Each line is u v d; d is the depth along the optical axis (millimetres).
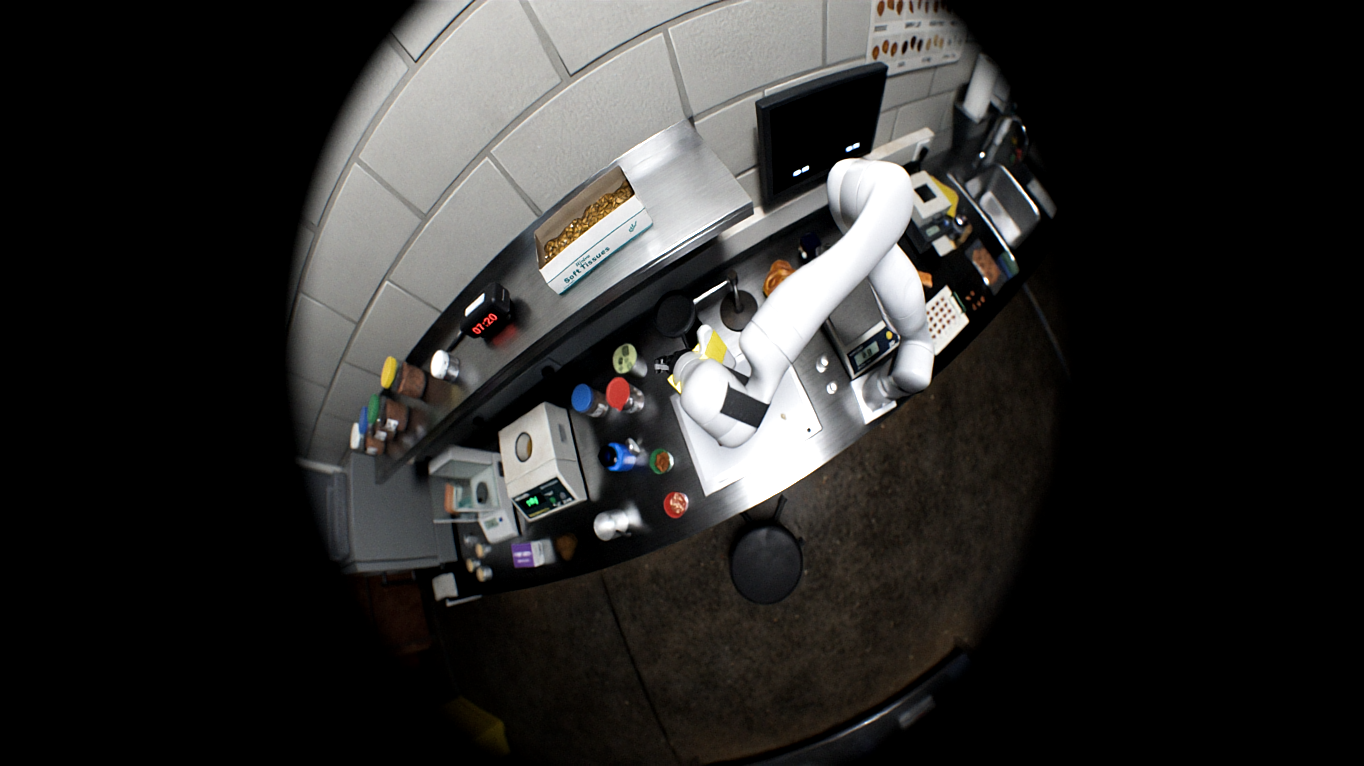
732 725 1143
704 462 877
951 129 824
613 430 1019
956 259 804
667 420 974
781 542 1039
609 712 1340
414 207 413
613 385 927
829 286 290
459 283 614
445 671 1699
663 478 919
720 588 1500
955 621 929
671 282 933
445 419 578
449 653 1766
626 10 339
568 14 309
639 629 1529
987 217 785
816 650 1201
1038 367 1127
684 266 897
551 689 1480
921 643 975
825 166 714
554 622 1672
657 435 968
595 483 979
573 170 557
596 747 1232
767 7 390
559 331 543
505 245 613
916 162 958
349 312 447
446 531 1053
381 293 484
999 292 705
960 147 911
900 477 1373
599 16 332
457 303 645
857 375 811
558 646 1600
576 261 505
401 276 496
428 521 979
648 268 518
